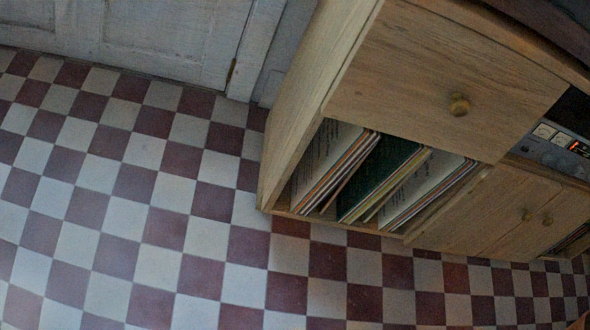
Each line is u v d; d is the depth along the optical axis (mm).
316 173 899
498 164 776
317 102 712
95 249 873
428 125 686
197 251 959
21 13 988
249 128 1213
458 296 1105
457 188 867
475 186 812
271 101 1251
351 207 955
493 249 1059
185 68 1183
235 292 931
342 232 1113
